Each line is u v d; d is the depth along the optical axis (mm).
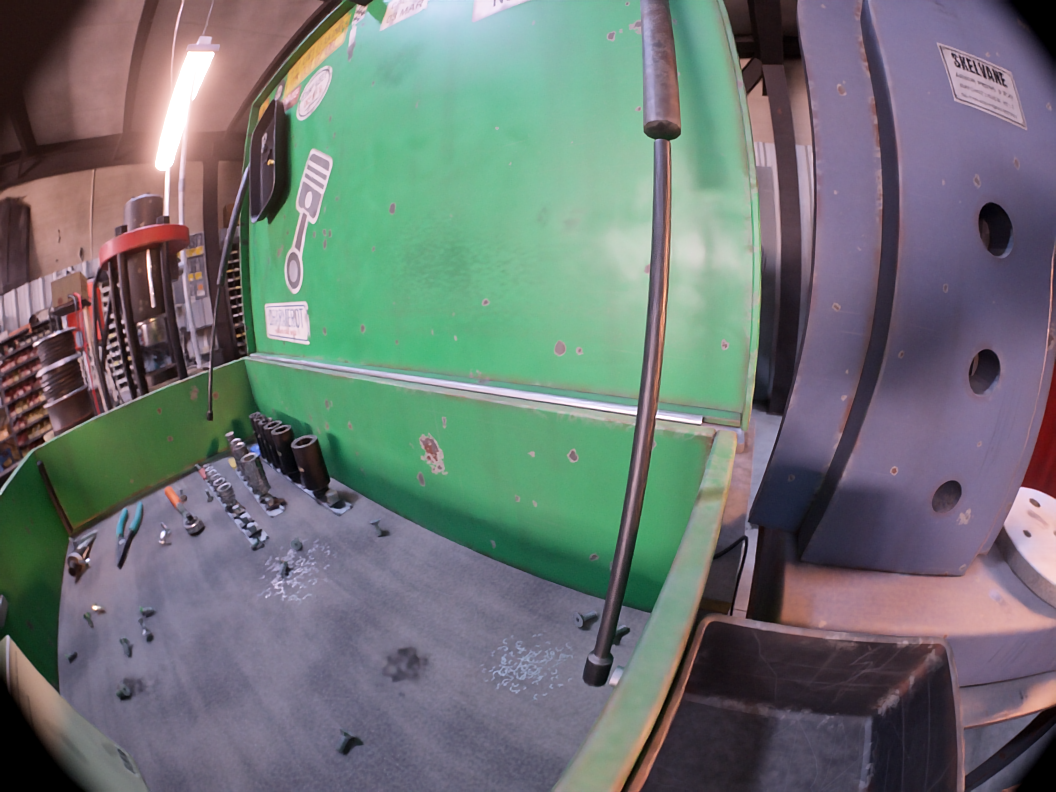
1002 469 142
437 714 189
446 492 352
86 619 131
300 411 494
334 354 456
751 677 117
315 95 370
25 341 978
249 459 414
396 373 365
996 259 114
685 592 104
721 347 225
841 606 214
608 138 220
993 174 90
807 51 160
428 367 363
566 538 291
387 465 395
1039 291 91
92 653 105
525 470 288
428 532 388
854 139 176
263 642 219
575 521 280
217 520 374
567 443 259
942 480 183
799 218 2291
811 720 102
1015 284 107
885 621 181
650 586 265
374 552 353
